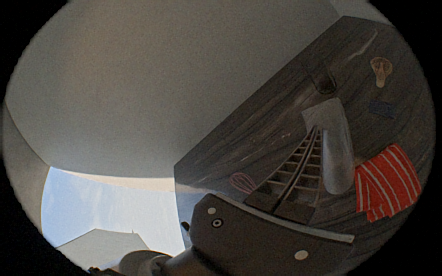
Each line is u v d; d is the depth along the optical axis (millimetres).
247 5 267
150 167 1251
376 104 161
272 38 418
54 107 385
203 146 815
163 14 263
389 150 109
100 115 586
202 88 615
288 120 412
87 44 239
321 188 242
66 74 293
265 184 83
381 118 151
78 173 1227
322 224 177
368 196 118
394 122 113
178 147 1010
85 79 377
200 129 875
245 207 73
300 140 354
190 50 437
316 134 105
